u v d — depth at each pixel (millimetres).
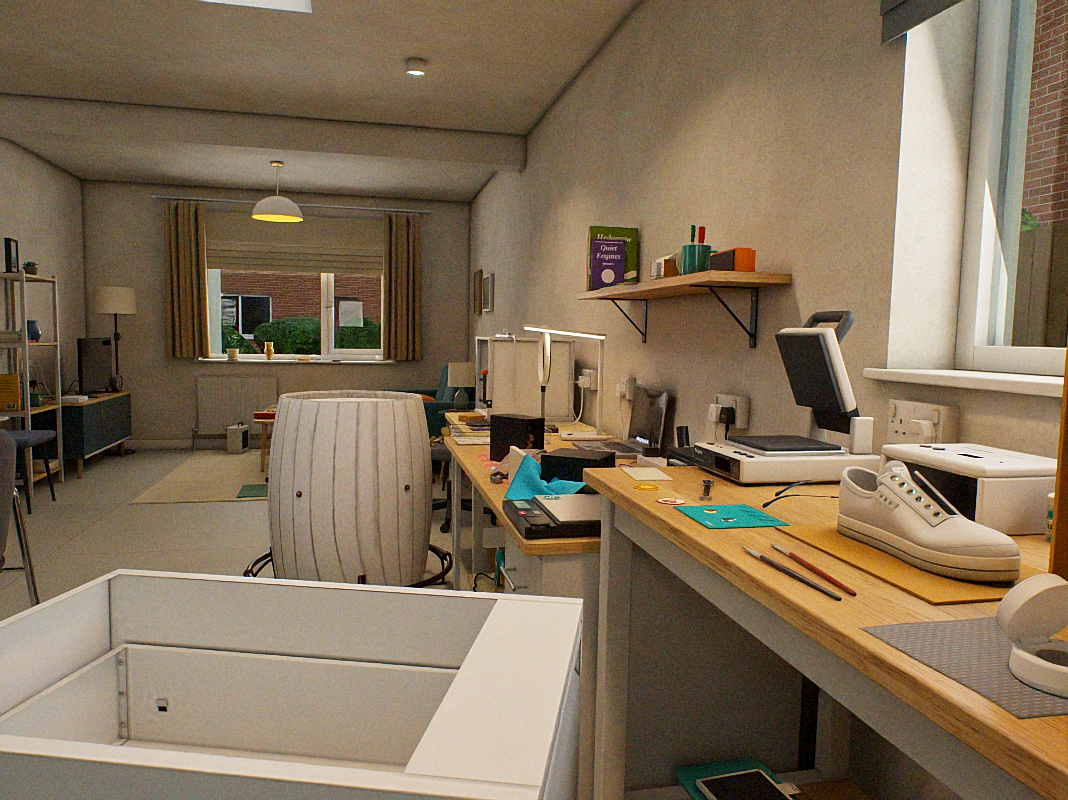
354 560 3052
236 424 7262
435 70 3817
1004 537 814
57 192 6330
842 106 1721
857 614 724
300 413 3052
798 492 1294
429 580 3162
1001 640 666
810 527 1039
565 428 3420
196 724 941
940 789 1429
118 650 934
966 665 613
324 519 3017
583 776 1615
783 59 1962
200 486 5553
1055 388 1160
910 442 1422
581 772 1613
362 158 4909
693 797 1368
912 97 1531
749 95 2135
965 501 1224
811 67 1840
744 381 2163
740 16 2186
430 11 3115
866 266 1639
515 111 4494
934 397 1444
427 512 3295
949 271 1587
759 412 2081
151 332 7111
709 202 2381
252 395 7273
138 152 5760
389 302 7498
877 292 1604
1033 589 588
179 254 6934
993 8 1509
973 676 593
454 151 4941
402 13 3140
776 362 1995
